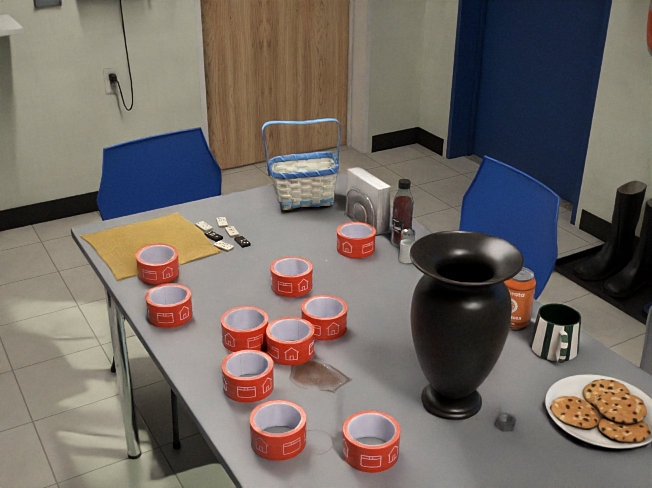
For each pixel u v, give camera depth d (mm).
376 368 1539
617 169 3460
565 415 1383
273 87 4259
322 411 1426
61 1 3341
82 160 3726
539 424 1399
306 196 2122
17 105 3475
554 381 1507
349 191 2087
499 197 2336
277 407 1370
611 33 3322
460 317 1277
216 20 3944
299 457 1322
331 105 4492
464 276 1418
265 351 1586
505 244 1352
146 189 2517
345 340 1621
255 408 1353
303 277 1753
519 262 1293
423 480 1278
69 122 3622
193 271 1864
